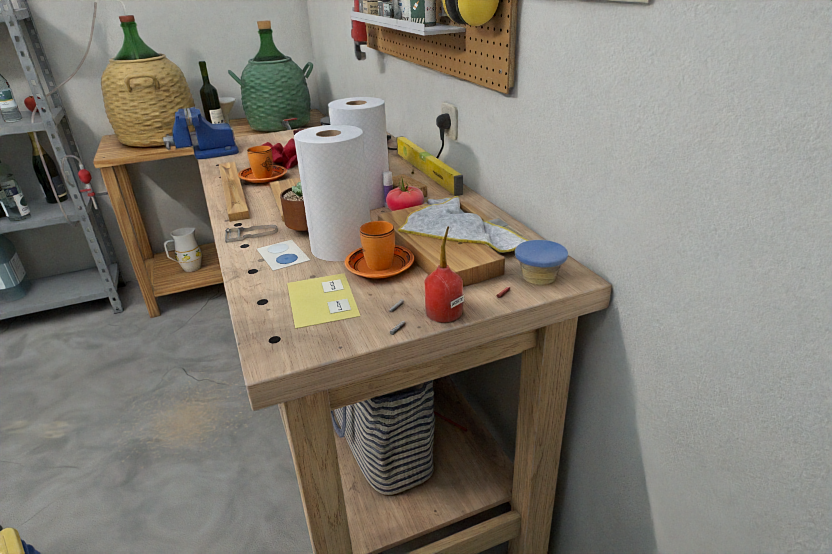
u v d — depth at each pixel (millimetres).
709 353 784
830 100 563
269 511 1578
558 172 1024
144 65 2122
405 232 1073
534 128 1064
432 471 1345
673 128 755
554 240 1086
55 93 2320
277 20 2531
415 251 1018
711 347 779
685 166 751
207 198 1378
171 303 2600
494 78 1114
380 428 1190
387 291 950
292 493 1629
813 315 630
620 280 929
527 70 1043
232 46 2508
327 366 787
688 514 901
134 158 2162
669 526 953
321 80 2619
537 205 1115
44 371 2184
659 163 792
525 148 1109
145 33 2359
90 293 2471
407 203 1190
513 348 1004
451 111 1367
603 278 970
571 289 932
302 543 1485
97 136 2463
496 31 1069
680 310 818
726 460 799
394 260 1033
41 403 2019
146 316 2509
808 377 652
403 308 901
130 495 1645
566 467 1245
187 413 1943
